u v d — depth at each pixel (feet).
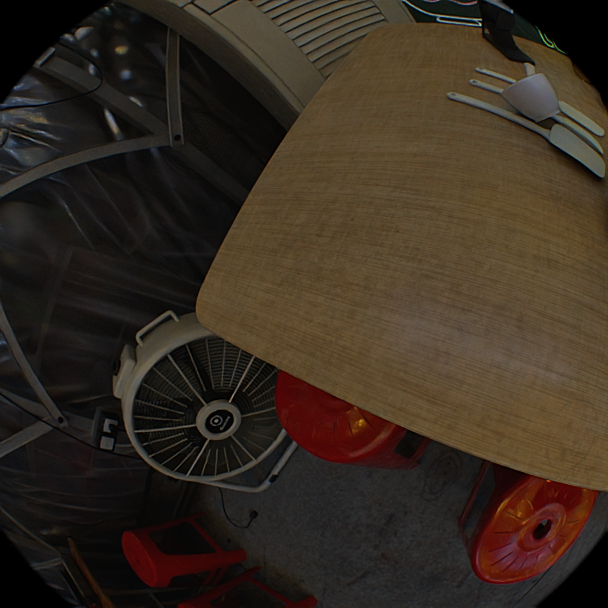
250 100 5.310
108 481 5.760
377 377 0.820
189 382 2.362
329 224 1.082
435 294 0.802
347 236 1.023
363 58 1.445
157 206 7.095
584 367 0.488
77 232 5.506
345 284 0.968
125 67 4.323
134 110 2.070
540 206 0.667
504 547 0.947
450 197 0.857
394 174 1.002
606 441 0.354
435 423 0.694
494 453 0.578
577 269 0.559
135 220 5.014
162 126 2.409
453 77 0.996
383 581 2.307
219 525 3.701
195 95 4.346
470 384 0.677
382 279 0.905
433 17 2.098
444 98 0.987
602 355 0.452
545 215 0.652
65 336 5.854
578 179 0.572
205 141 4.977
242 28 1.425
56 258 4.006
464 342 0.719
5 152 2.573
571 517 0.718
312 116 1.408
